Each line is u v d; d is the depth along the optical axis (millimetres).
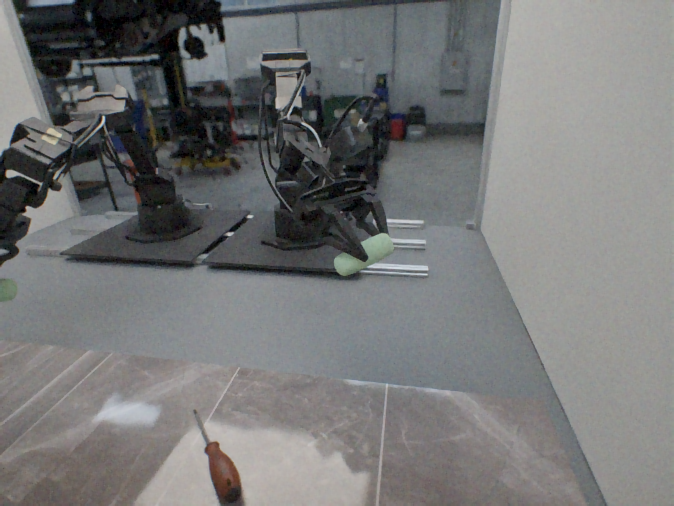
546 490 383
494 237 889
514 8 797
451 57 8157
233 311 715
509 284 746
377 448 435
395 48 8445
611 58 399
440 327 646
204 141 5421
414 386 523
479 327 642
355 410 487
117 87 749
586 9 462
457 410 481
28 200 500
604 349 388
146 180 973
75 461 432
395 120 8406
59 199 1251
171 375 559
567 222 492
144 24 5411
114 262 940
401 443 440
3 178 494
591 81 442
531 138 652
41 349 626
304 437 453
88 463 429
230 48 9085
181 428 470
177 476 411
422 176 5269
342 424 468
